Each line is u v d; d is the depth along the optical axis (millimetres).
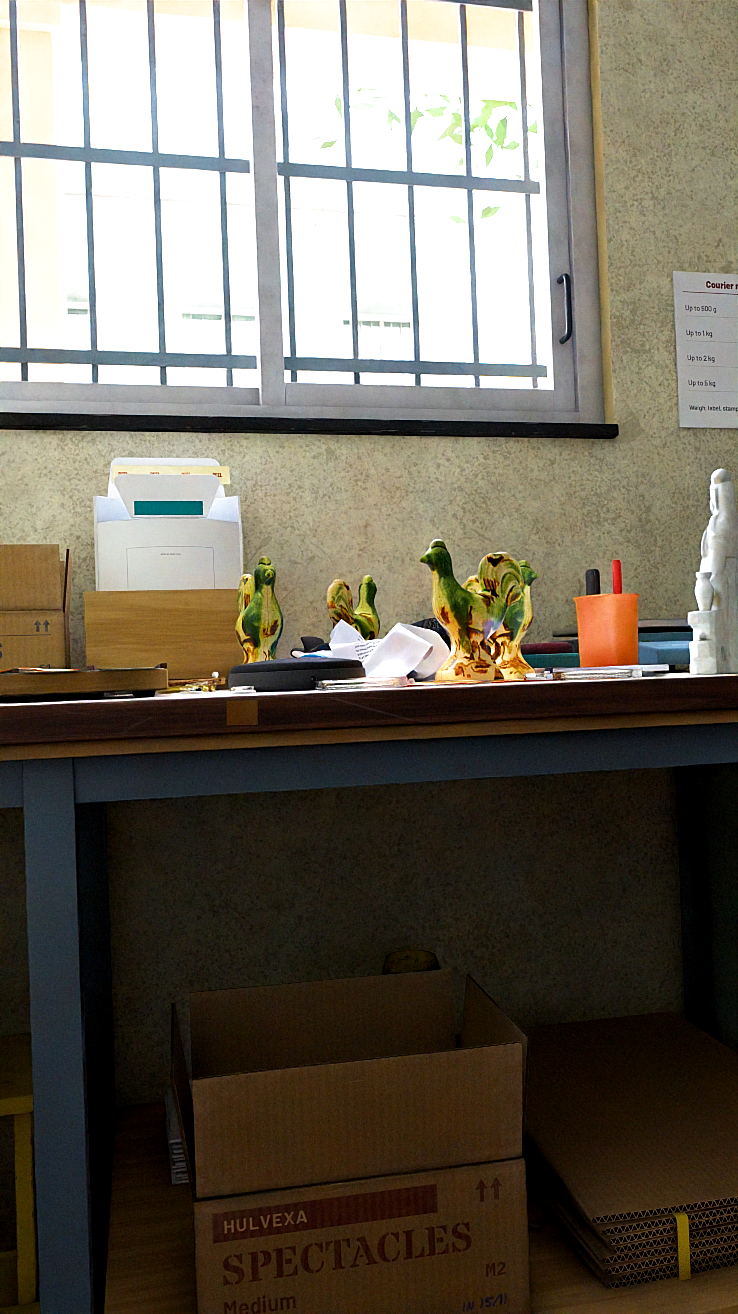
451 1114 901
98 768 794
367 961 1537
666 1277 964
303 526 1530
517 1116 913
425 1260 899
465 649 984
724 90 1704
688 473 1674
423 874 1560
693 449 1677
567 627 1621
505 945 1586
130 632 1226
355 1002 1118
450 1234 904
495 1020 1019
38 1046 777
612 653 1184
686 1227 962
